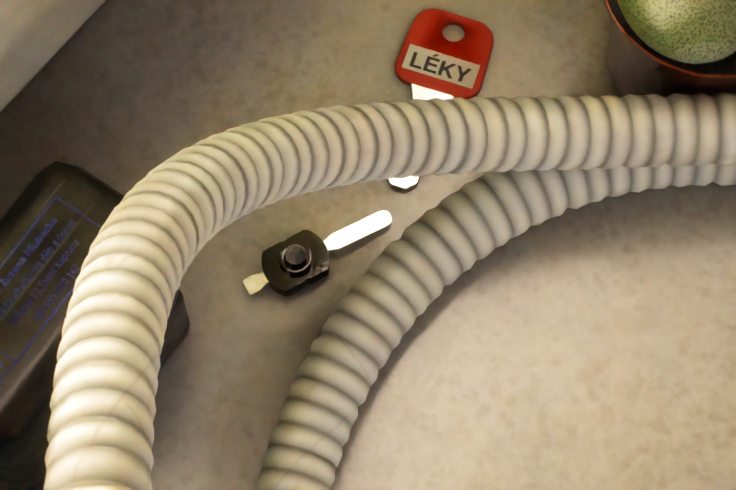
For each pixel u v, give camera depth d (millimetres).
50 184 456
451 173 491
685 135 503
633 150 502
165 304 376
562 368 521
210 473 512
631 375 520
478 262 530
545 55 549
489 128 486
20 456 454
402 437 515
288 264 521
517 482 511
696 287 528
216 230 416
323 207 535
